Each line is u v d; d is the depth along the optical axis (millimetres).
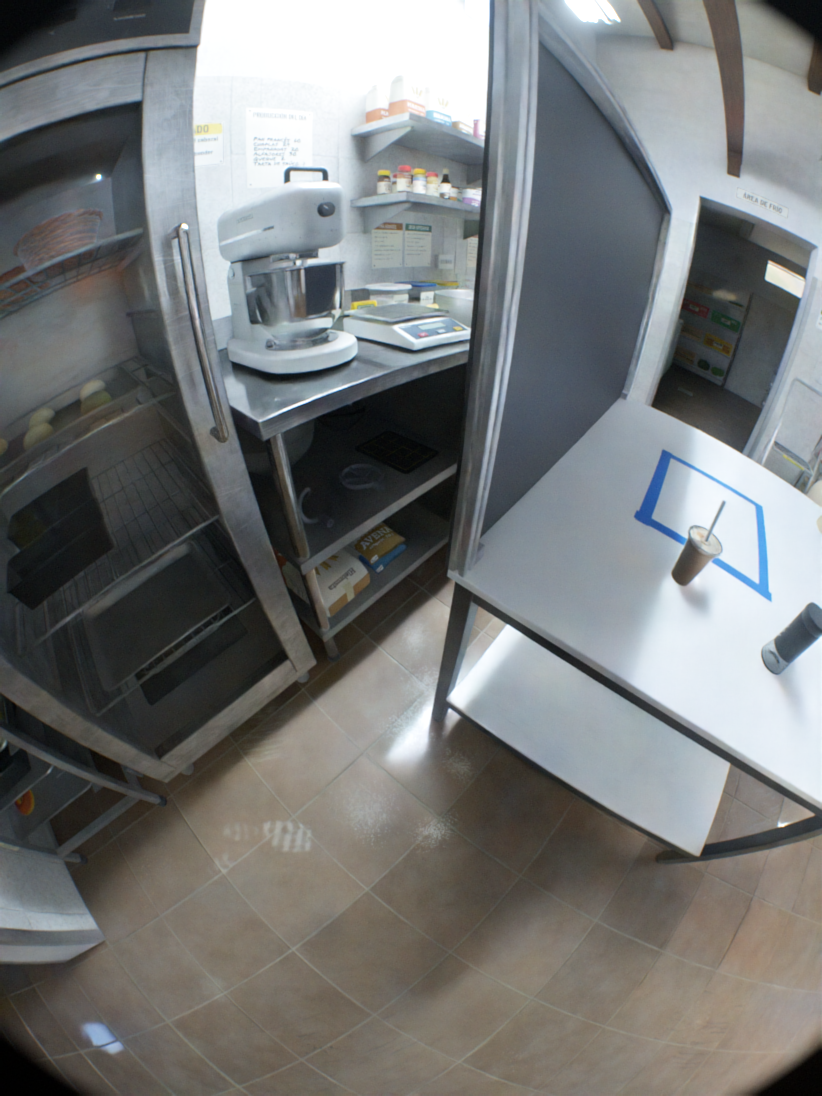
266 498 1011
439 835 824
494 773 957
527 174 203
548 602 532
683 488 780
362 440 1247
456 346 880
